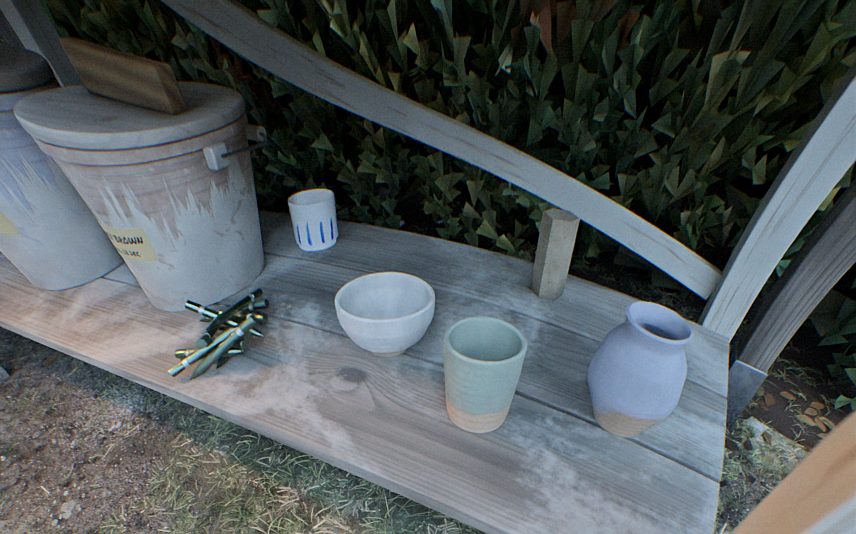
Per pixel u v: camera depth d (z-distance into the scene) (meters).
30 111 0.425
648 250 0.600
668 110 0.628
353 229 0.749
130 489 0.720
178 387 0.530
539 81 0.638
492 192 0.837
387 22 0.667
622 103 0.625
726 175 0.736
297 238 0.687
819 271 0.525
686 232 0.712
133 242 0.504
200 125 0.423
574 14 0.566
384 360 0.545
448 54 0.689
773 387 0.880
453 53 0.685
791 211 0.451
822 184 0.426
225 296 0.628
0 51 0.562
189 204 0.480
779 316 0.593
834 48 0.522
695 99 0.579
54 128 0.398
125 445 0.772
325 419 0.495
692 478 0.461
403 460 0.466
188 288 0.584
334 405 0.506
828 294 0.753
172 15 0.836
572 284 0.653
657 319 0.405
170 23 0.855
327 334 0.574
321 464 0.741
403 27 0.691
